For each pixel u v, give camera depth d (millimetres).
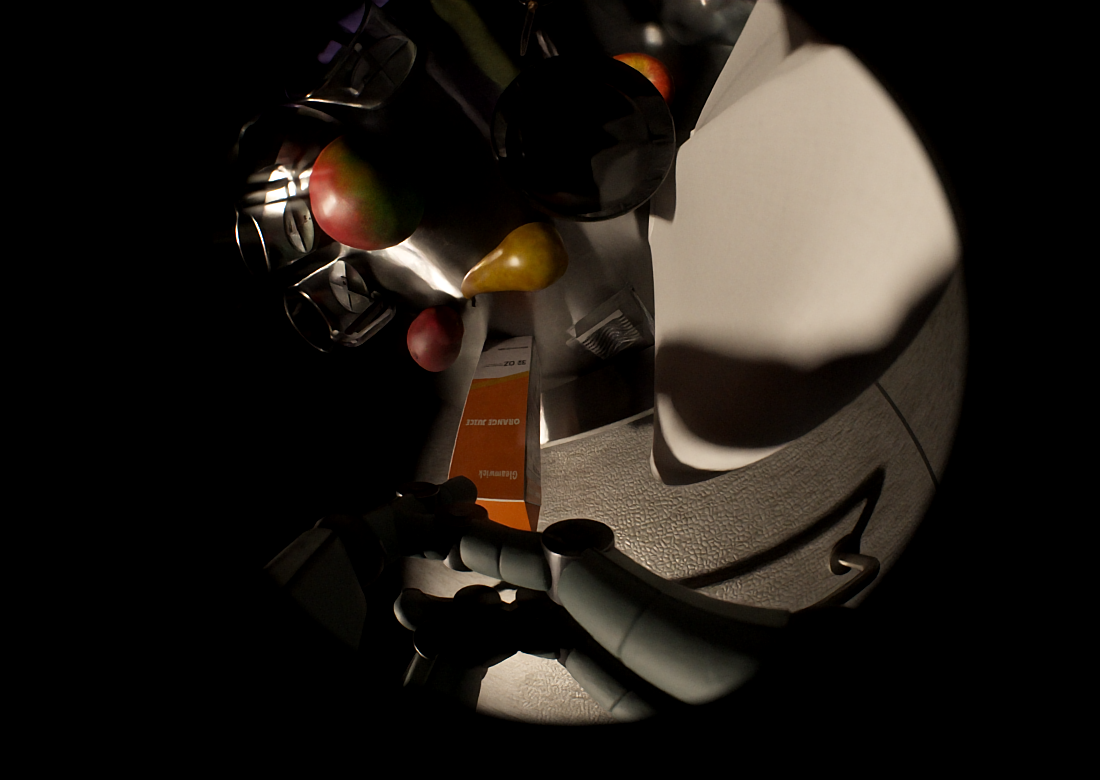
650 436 242
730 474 159
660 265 112
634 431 258
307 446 516
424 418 645
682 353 57
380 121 78
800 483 103
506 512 116
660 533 152
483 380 209
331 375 882
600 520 191
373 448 748
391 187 85
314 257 136
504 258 149
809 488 93
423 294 210
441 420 516
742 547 97
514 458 144
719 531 123
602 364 323
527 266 147
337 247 143
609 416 261
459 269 199
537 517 141
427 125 98
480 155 130
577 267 215
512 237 146
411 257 179
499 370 221
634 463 227
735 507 131
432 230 166
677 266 78
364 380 1144
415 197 103
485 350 248
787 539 74
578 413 288
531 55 72
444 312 192
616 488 214
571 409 299
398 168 82
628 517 181
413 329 182
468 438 156
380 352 259
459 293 218
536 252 144
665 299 89
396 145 101
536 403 230
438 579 165
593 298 243
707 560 106
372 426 945
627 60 56
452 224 167
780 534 82
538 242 143
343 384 956
